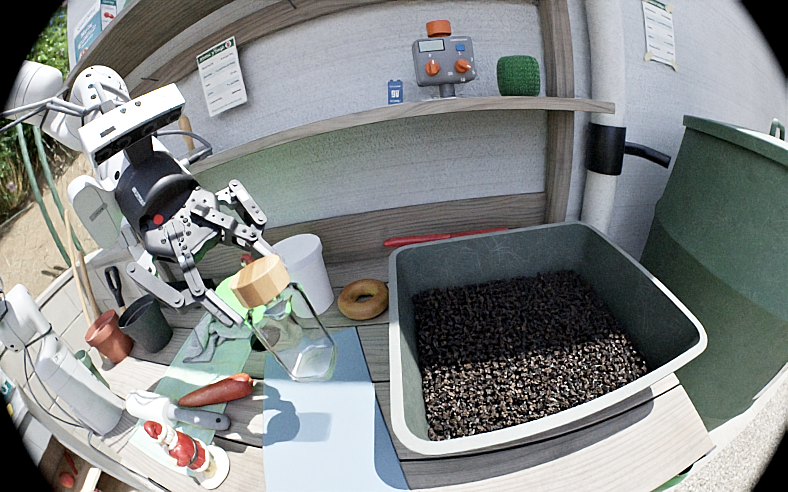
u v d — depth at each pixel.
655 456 0.153
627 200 0.560
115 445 0.206
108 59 0.227
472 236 0.441
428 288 0.473
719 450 0.369
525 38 0.380
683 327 0.200
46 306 0.515
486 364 0.315
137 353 0.416
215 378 0.364
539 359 0.302
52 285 0.583
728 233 0.209
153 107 0.120
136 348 0.431
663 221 0.384
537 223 0.578
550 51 0.361
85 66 0.183
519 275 0.467
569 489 0.170
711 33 0.220
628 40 0.333
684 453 0.133
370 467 0.239
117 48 0.219
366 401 0.319
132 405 0.237
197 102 0.436
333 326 0.458
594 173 0.470
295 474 0.230
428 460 0.242
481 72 0.429
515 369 0.298
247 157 0.521
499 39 0.388
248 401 0.327
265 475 0.225
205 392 0.301
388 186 0.568
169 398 0.275
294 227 0.590
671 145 0.455
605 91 0.362
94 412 0.205
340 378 0.356
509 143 0.507
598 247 0.385
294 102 0.462
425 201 0.586
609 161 0.426
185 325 0.499
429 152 0.525
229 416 0.302
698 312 0.275
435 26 0.302
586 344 0.305
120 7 0.223
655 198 0.548
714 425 0.233
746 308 0.173
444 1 0.351
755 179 0.142
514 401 0.272
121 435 0.228
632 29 0.314
